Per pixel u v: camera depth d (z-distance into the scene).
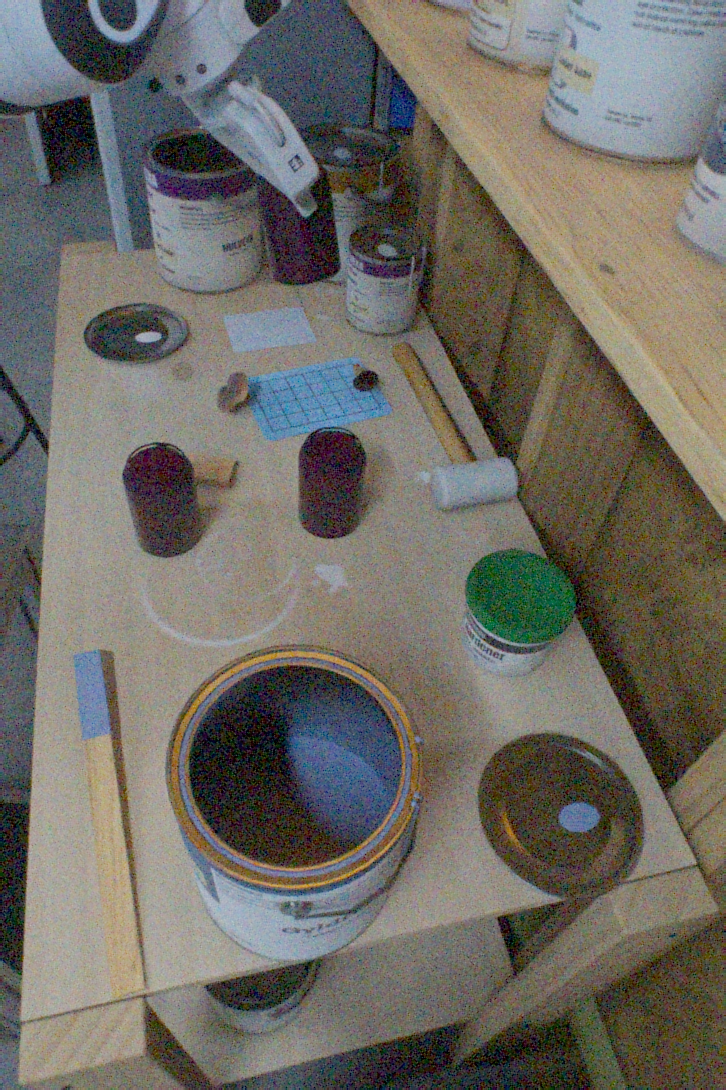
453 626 0.803
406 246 1.093
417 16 0.622
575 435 0.886
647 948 0.702
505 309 1.231
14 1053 1.266
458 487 0.876
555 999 0.847
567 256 0.370
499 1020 0.983
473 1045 1.130
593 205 0.408
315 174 0.655
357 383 1.028
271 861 0.592
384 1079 1.273
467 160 0.472
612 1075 1.180
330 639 0.784
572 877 0.639
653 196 0.420
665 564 0.904
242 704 0.592
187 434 0.976
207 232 1.115
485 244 1.133
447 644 0.788
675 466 0.860
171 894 0.613
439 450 0.983
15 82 0.563
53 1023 0.550
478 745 0.715
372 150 1.153
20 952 1.146
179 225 1.110
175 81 0.623
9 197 3.231
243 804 0.620
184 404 1.015
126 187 1.381
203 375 1.058
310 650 0.554
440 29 0.602
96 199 3.259
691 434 0.293
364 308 1.115
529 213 0.401
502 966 1.183
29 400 2.366
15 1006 0.898
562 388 0.824
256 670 0.543
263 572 0.836
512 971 1.179
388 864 0.499
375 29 0.624
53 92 0.566
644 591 0.957
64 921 0.595
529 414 1.220
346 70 1.315
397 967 1.174
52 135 3.670
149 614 0.791
